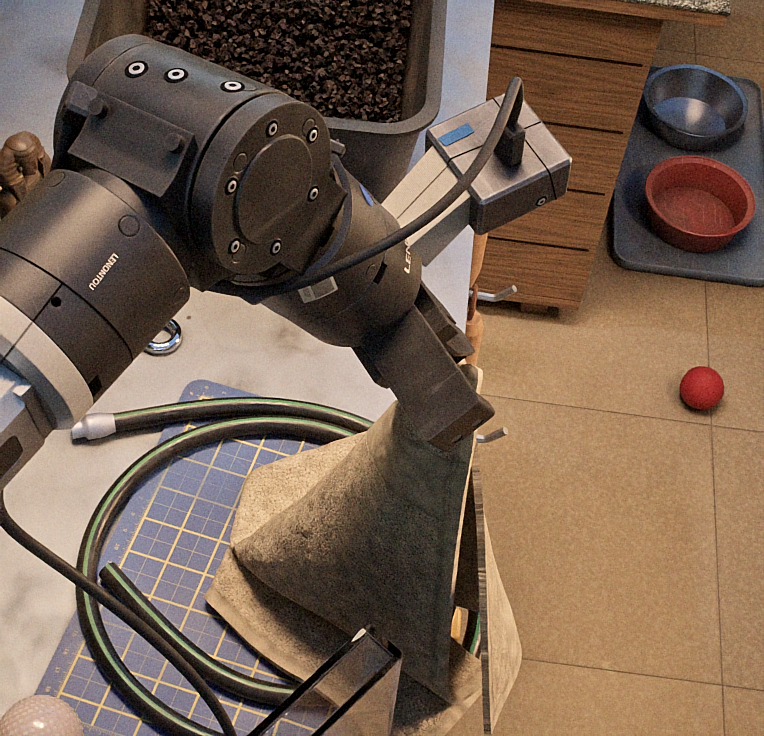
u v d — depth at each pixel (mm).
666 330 2185
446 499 699
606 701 1812
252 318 1052
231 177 443
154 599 907
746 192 2293
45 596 905
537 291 2112
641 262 2255
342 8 1190
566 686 1820
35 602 902
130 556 923
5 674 872
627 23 1729
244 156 444
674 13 1662
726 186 2327
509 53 1781
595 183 1935
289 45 1170
